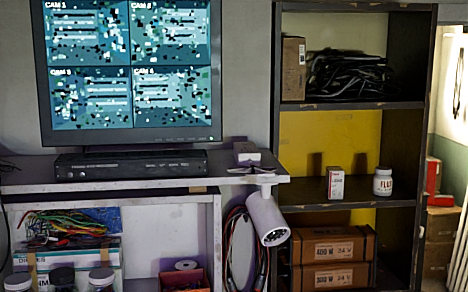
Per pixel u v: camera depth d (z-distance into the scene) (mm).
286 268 1656
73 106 1073
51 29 1033
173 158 1046
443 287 4334
